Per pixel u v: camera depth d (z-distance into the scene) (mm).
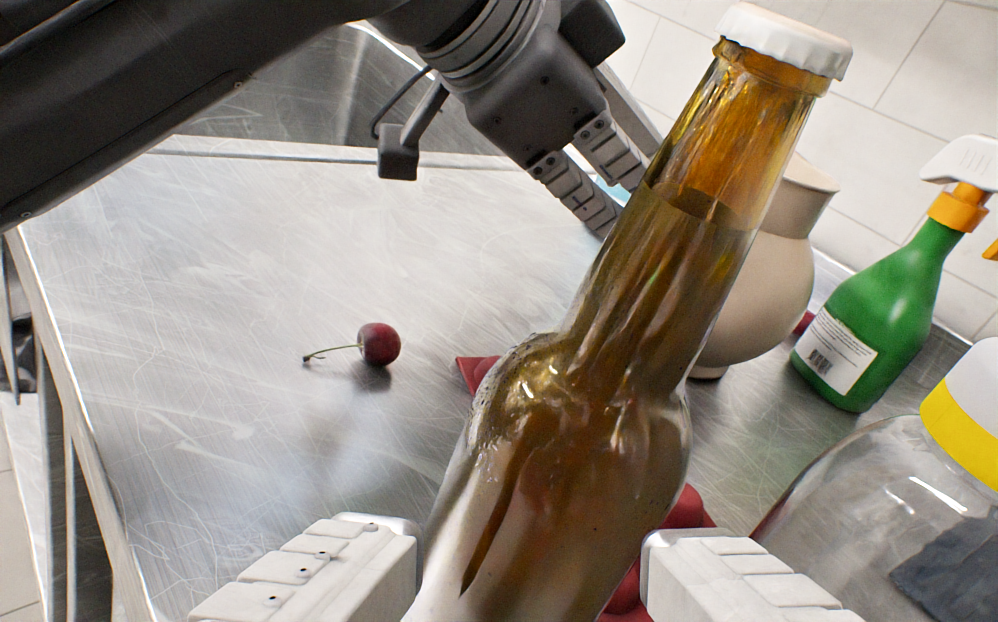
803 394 557
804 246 467
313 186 584
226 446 320
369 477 332
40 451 1079
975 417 140
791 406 533
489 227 635
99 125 244
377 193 616
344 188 601
